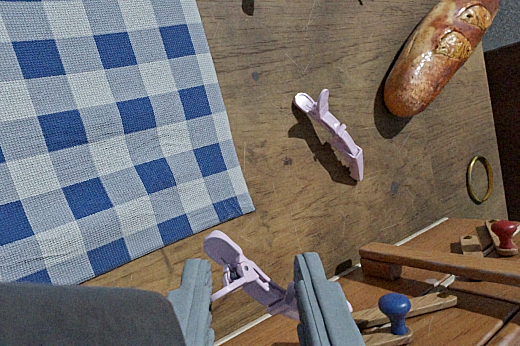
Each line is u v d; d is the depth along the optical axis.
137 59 0.241
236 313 0.275
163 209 0.244
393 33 0.395
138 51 0.241
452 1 0.399
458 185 0.456
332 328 0.122
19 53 0.204
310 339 0.121
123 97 0.233
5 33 0.201
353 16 0.361
